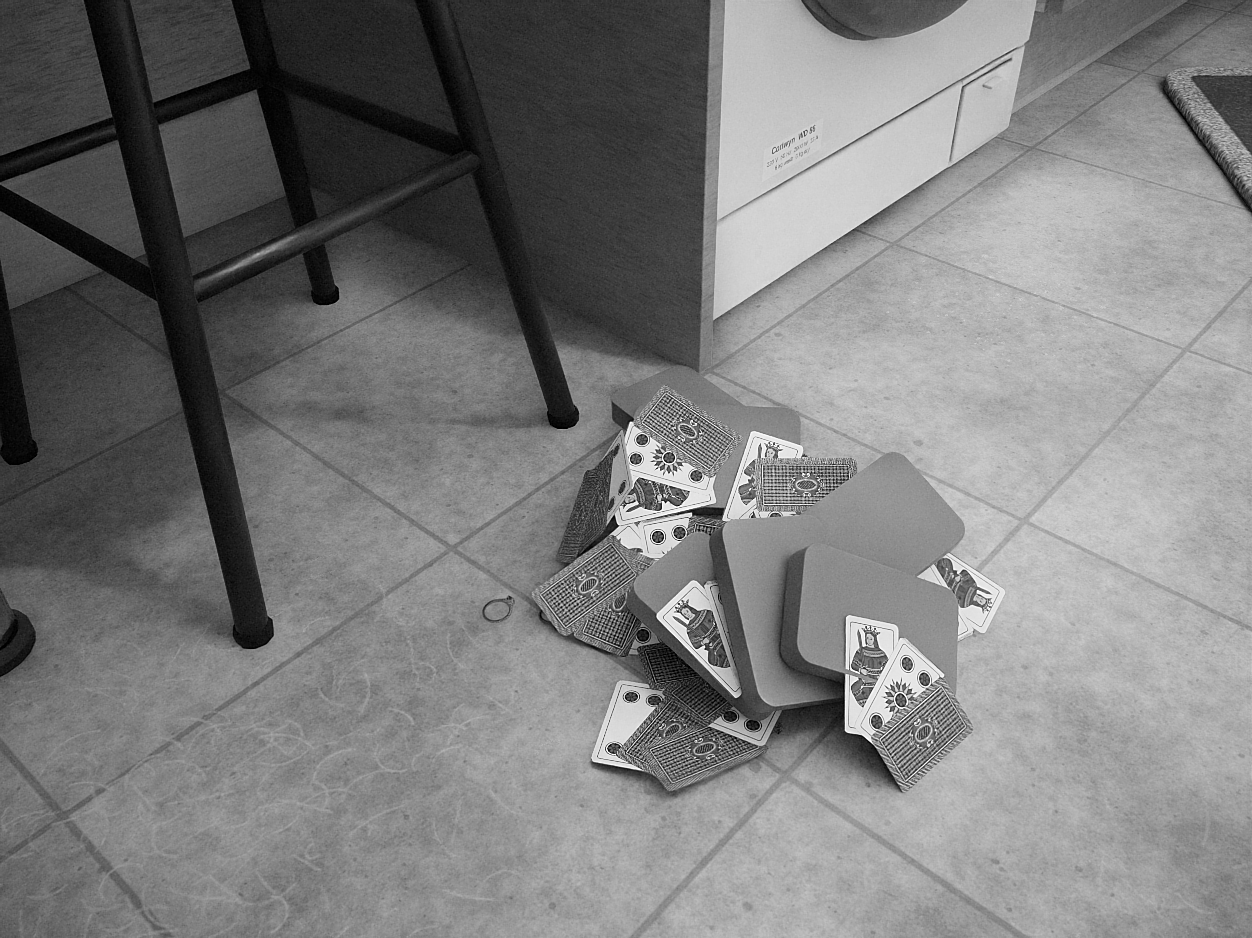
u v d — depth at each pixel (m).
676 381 0.929
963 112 1.272
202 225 1.253
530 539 0.872
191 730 0.740
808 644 0.698
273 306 1.133
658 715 0.739
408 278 1.171
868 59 1.078
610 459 0.831
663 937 0.629
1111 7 1.561
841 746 0.723
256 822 0.687
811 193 1.107
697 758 0.709
